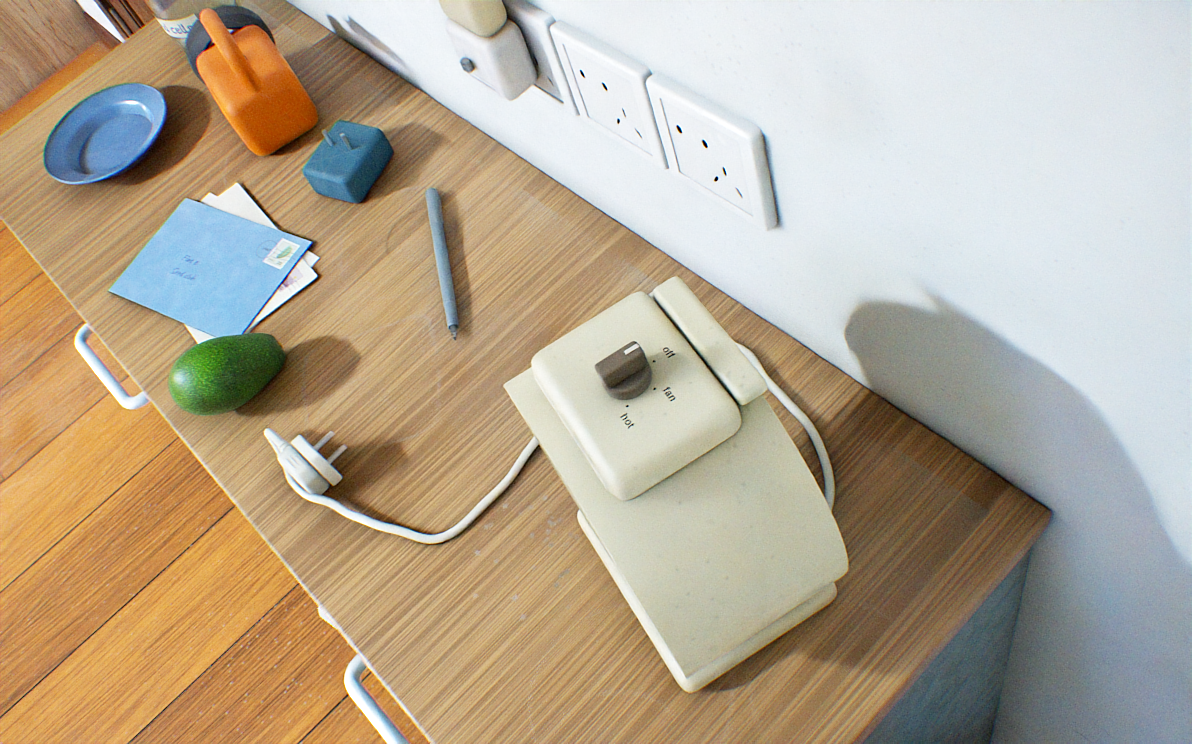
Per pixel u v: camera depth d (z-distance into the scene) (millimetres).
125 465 1901
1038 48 397
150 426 1935
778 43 519
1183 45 349
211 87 978
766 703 631
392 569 740
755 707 631
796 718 622
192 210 986
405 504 766
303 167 937
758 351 761
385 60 1024
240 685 1615
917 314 605
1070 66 391
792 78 531
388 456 792
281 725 1564
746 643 634
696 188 683
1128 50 367
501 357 814
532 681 673
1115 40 368
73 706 1667
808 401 730
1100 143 407
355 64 1049
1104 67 380
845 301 660
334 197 948
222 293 919
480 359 818
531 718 661
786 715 624
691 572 507
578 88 712
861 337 679
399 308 866
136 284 952
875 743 698
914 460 688
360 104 1014
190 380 805
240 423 843
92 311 954
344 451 804
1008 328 545
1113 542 622
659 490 504
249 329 892
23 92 2592
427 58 927
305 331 878
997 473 671
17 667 1731
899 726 724
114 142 1070
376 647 712
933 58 444
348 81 1037
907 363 657
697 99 612
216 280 929
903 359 657
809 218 620
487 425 784
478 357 820
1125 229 430
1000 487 665
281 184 982
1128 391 506
